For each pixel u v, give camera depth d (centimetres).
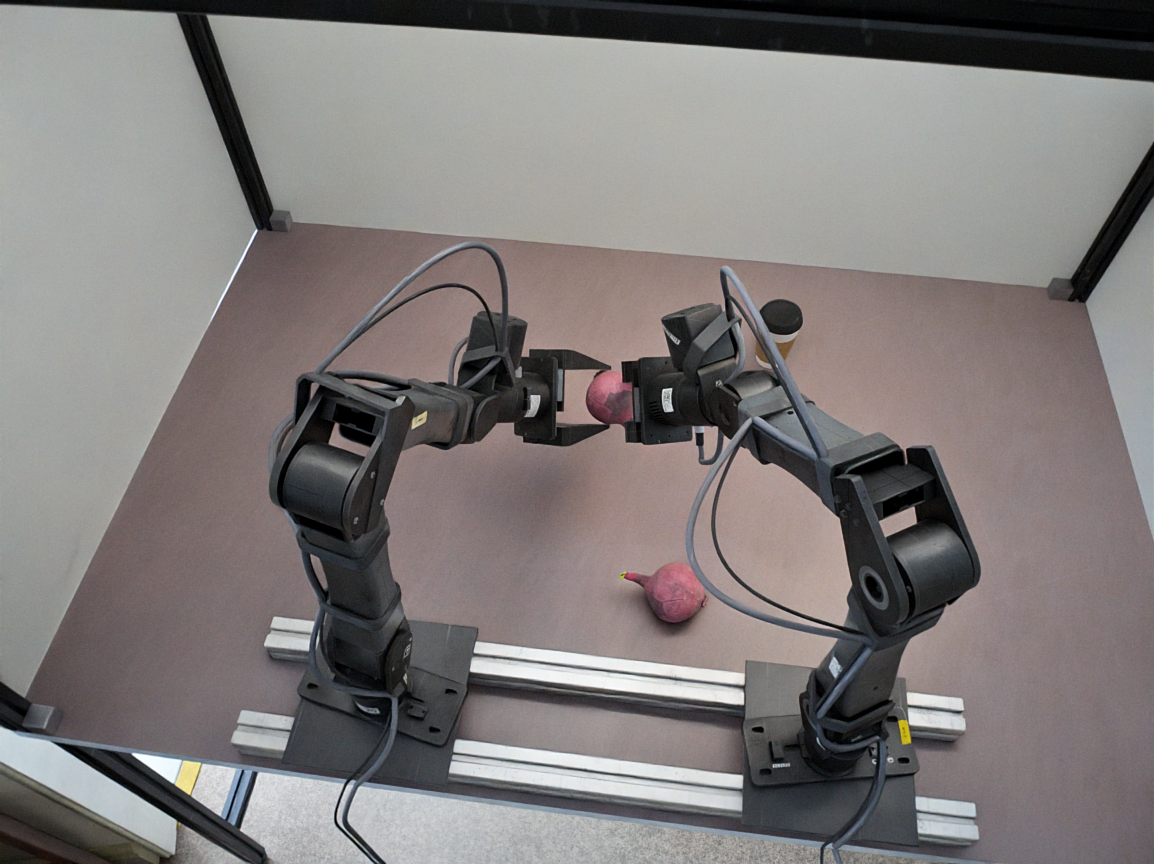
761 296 147.5
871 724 89.4
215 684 108.6
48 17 99.4
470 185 147.0
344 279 149.9
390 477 77.3
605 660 106.3
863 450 71.2
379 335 142.4
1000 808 100.0
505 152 140.8
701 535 120.9
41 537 107.9
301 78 134.3
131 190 119.0
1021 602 115.0
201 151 135.8
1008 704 107.0
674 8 24.2
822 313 145.3
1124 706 106.8
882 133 129.5
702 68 124.8
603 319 144.5
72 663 110.1
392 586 87.2
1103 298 140.8
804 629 72.4
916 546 68.1
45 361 105.4
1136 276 131.4
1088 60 23.7
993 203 136.7
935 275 149.9
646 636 112.3
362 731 100.6
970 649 111.2
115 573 117.5
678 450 129.2
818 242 147.4
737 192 141.4
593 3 24.4
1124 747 103.9
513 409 106.0
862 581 70.9
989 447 129.5
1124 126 123.4
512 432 131.1
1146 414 125.1
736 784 97.8
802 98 126.6
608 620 113.6
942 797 100.7
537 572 117.6
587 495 124.7
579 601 115.2
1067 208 135.6
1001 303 146.7
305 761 98.6
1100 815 99.4
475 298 147.3
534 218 151.0
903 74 121.6
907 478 69.8
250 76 135.0
